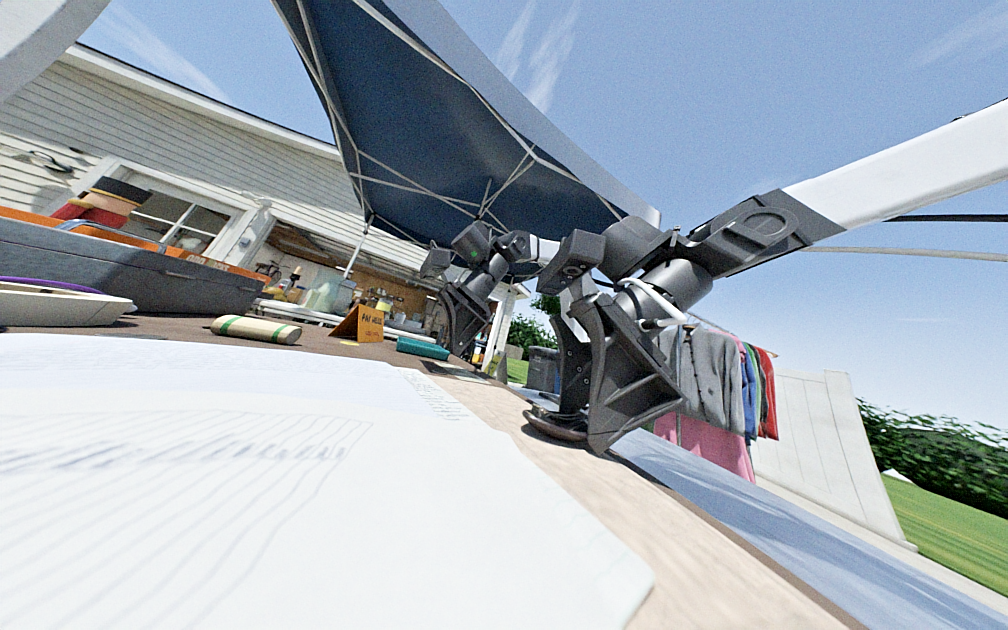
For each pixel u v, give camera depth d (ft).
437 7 3.416
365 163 6.962
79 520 0.216
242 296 1.642
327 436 0.338
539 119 4.170
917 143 0.730
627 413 0.571
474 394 0.839
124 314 1.097
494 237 1.335
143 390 0.414
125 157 11.736
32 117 11.230
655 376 0.546
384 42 4.330
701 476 1.227
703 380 5.233
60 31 2.136
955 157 0.707
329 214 14.328
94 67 11.608
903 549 10.558
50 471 0.258
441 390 0.763
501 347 18.912
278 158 13.683
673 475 1.082
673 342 5.887
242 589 0.177
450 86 4.585
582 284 0.736
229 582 0.180
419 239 10.708
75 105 11.587
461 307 1.228
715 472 1.407
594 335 0.594
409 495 0.266
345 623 0.168
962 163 0.700
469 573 0.207
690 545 0.364
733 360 4.932
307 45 4.150
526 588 0.211
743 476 4.644
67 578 0.184
